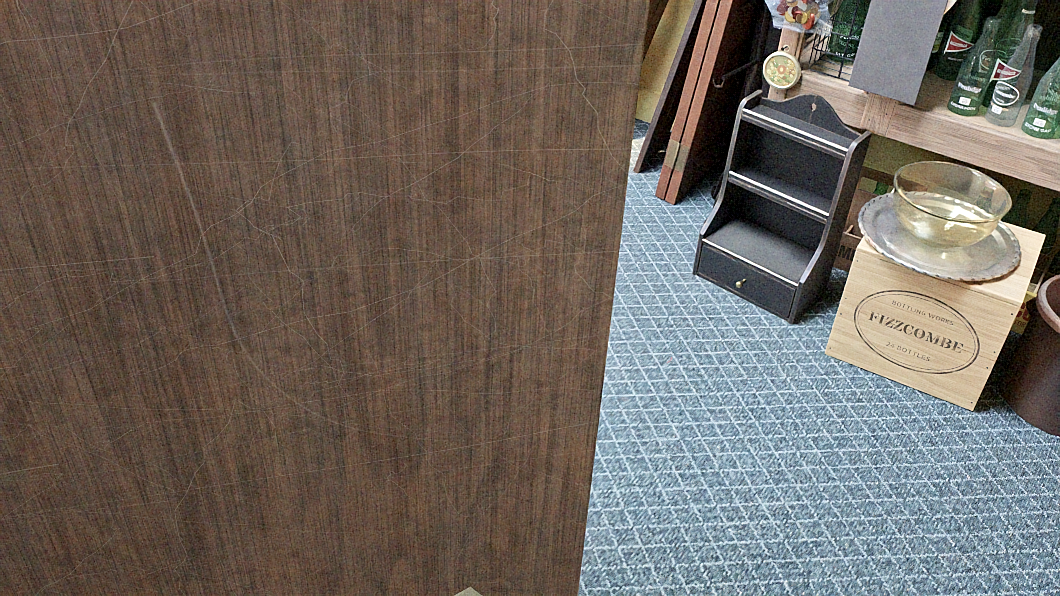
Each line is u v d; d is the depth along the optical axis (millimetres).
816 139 1965
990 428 1904
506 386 474
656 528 1675
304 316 420
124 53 333
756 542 1660
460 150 386
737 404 1927
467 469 505
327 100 360
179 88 345
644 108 2837
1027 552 1668
